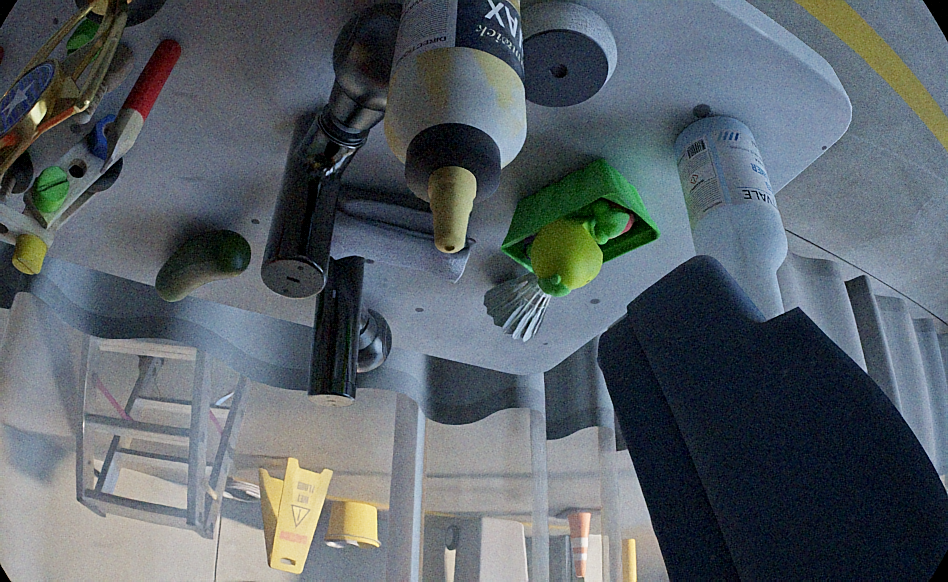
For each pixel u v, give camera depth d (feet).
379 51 1.204
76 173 1.530
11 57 1.285
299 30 1.379
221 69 1.462
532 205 1.816
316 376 1.831
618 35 1.384
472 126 0.882
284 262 1.299
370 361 2.262
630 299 2.309
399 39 1.004
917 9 3.297
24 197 1.318
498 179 0.912
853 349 5.269
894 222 5.590
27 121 0.716
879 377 5.454
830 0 3.604
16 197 1.812
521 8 1.335
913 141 4.614
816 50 4.021
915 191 5.162
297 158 1.474
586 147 1.692
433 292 2.289
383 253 1.874
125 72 1.367
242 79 1.493
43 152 1.648
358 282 1.988
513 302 2.097
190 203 1.887
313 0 1.311
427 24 0.955
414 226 1.857
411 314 2.415
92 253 2.101
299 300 2.346
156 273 2.208
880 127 4.558
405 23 1.010
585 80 1.381
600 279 2.206
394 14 1.216
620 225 1.673
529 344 2.594
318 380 1.823
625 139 1.661
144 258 2.129
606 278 2.201
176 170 1.761
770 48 1.369
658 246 2.045
